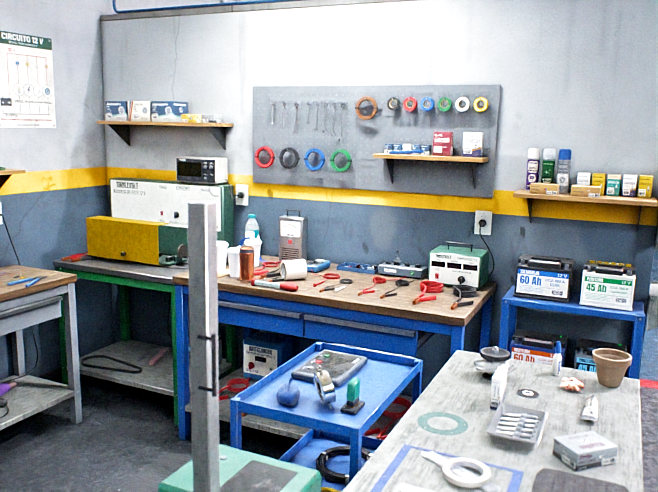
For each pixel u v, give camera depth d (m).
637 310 2.786
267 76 3.626
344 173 3.502
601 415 1.785
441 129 3.239
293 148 3.608
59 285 3.331
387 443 1.601
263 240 3.808
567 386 1.942
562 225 3.078
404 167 3.353
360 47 3.367
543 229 3.119
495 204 3.198
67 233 3.994
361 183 3.469
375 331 2.818
